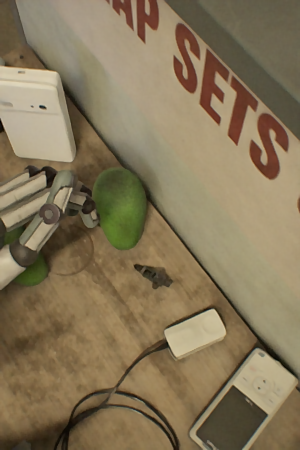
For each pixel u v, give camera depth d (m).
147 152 0.635
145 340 0.645
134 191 0.641
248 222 0.495
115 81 0.598
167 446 0.598
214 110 0.432
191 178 0.559
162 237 0.695
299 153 0.363
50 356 0.644
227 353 0.634
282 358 0.617
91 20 0.561
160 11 0.423
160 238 0.695
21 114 0.656
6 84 0.600
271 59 0.308
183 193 0.604
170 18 0.415
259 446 0.593
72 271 0.684
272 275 0.513
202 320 0.627
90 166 0.742
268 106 0.326
